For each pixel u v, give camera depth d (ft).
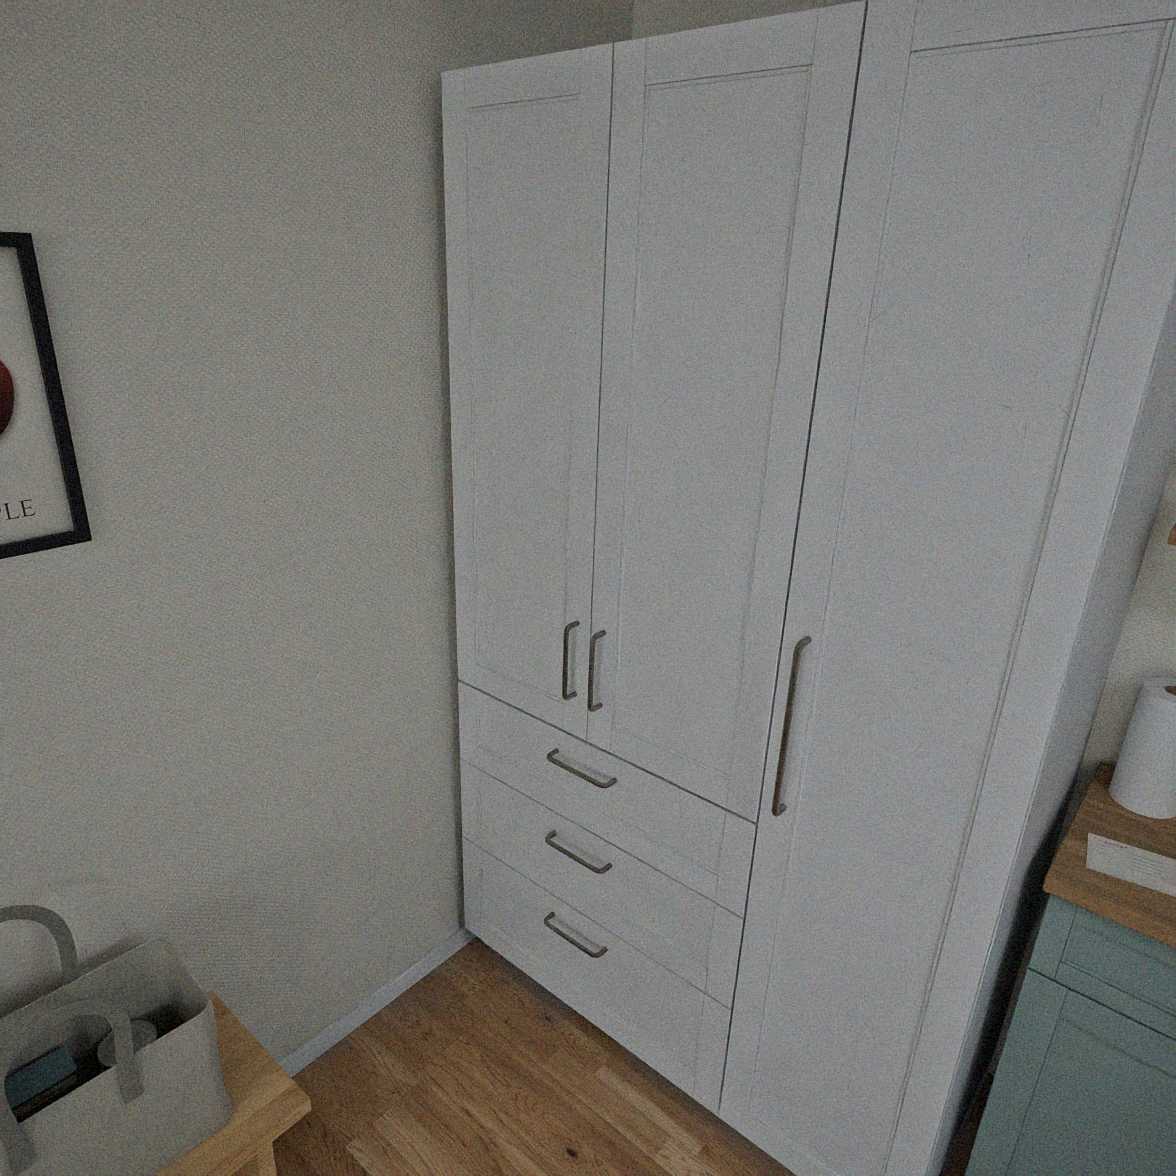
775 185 3.798
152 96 3.909
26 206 3.650
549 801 6.055
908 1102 4.661
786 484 4.140
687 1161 5.803
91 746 4.500
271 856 5.639
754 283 3.990
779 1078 5.300
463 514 5.828
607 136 4.278
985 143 3.221
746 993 5.264
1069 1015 4.489
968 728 3.884
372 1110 6.077
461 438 5.630
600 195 4.400
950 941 4.220
